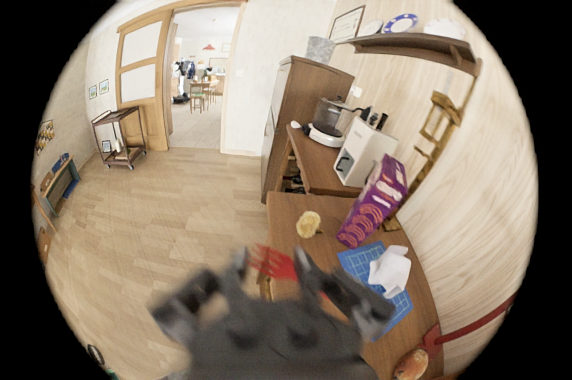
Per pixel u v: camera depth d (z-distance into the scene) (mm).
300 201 454
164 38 767
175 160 1733
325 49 721
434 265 308
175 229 1108
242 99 1609
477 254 161
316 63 699
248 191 1646
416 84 368
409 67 371
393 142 438
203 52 3766
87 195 854
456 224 261
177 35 2528
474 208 202
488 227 142
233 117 1751
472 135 194
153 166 1553
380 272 294
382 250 377
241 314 53
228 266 102
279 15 914
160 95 1276
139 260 796
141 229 978
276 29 1047
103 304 355
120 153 1353
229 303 62
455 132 257
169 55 1256
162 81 1174
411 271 336
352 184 558
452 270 234
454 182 280
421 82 341
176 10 541
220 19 1902
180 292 66
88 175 1021
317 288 77
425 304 248
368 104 685
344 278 92
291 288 270
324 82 799
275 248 329
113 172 1260
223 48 3845
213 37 3408
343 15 703
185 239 1079
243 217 1392
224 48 3854
